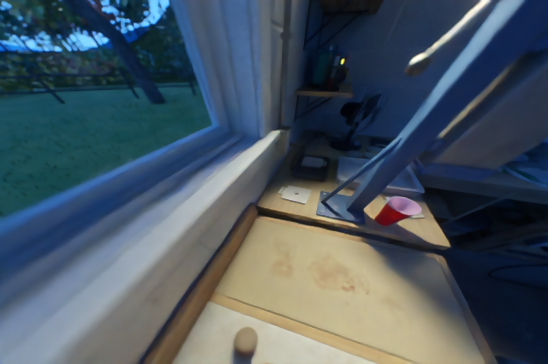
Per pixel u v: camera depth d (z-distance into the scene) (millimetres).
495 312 941
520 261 1187
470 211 917
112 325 179
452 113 269
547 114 222
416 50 814
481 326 890
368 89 999
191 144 329
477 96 244
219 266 410
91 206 203
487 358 322
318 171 803
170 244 186
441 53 800
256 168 515
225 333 347
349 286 422
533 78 200
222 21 266
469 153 291
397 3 716
